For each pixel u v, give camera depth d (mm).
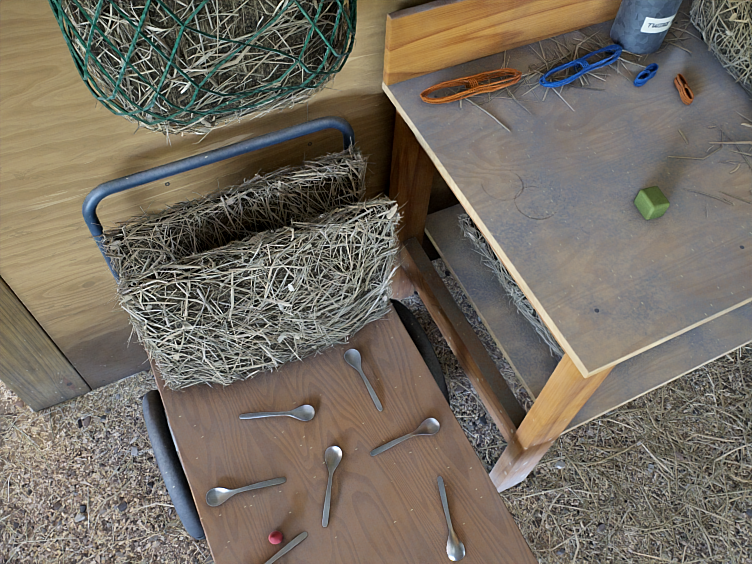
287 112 1190
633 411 1655
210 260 996
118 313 1435
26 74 918
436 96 1184
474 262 1517
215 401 1252
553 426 1188
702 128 1164
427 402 1266
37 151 1024
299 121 1221
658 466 1580
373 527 1136
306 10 724
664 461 1587
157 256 1080
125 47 684
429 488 1176
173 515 1483
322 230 1038
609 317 942
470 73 1222
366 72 1198
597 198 1065
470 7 1132
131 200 1191
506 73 1218
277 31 713
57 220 1151
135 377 1657
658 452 1597
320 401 1260
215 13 673
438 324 1530
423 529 1137
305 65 762
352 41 823
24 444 1555
